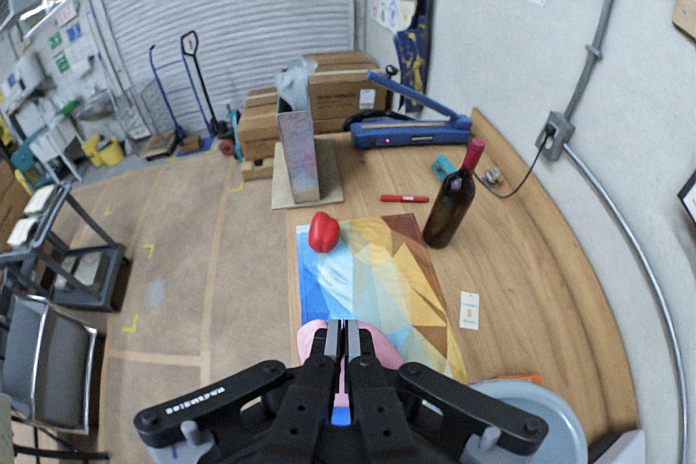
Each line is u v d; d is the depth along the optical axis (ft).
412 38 3.343
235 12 5.932
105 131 7.945
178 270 5.186
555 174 1.776
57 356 2.501
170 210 6.315
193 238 5.720
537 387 0.595
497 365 1.384
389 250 1.987
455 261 1.901
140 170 7.585
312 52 7.399
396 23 4.564
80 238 5.802
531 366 1.331
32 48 3.617
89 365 3.233
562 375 1.229
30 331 2.660
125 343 4.053
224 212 6.183
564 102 1.477
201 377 3.816
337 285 1.824
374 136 2.627
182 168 7.415
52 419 1.723
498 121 2.463
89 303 3.847
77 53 4.988
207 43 6.487
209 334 4.335
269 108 6.579
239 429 0.220
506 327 1.539
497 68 2.218
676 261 0.598
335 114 5.974
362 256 1.963
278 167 2.574
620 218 1.076
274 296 4.833
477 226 2.098
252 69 7.556
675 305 0.560
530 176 2.065
